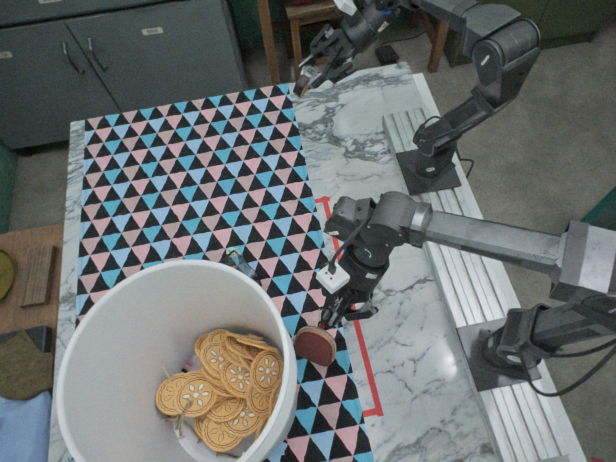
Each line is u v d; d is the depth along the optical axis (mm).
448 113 891
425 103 1232
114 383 696
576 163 2029
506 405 841
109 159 1193
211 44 1795
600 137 2085
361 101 1242
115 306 646
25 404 1087
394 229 573
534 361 730
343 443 861
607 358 523
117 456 610
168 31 1712
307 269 1025
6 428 1066
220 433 806
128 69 1829
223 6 1681
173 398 822
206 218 1098
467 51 706
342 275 651
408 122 1159
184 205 1118
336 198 1107
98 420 628
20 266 1315
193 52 1813
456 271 964
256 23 2338
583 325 590
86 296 1022
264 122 1225
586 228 513
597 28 2252
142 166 1178
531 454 803
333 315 783
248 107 1251
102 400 656
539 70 2287
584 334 608
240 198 1119
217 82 1970
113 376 694
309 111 1235
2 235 1366
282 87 1272
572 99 2193
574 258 497
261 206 1106
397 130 1147
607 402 1583
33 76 1780
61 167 2161
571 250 502
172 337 827
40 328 1191
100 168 1182
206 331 892
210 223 1090
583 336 614
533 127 2130
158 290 688
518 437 816
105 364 671
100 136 1230
